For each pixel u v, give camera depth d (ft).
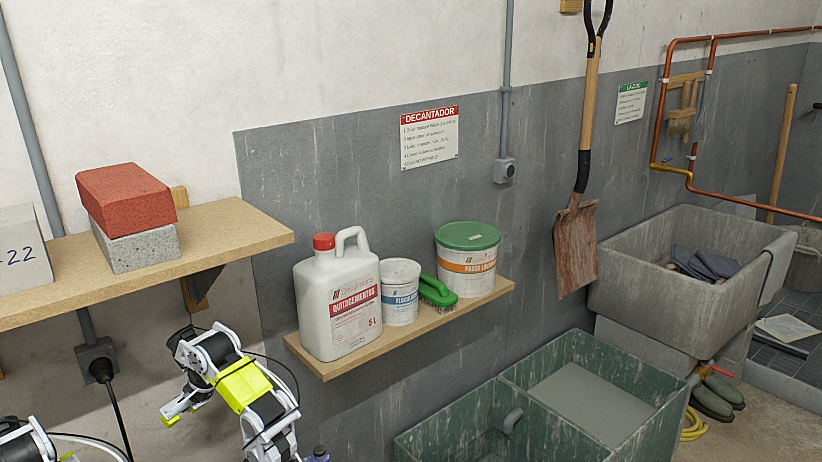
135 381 3.697
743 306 6.644
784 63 10.022
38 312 2.337
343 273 3.862
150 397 3.805
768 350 8.776
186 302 3.691
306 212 4.170
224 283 3.916
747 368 8.590
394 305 4.397
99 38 2.965
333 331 3.946
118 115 3.143
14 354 3.157
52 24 2.808
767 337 8.826
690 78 7.563
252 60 3.559
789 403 8.194
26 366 3.219
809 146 11.137
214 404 4.169
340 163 4.237
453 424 6.164
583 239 6.449
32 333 3.188
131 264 2.622
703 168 8.956
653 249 8.209
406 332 4.396
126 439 3.334
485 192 5.482
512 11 4.877
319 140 4.053
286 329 4.381
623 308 7.010
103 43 2.984
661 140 7.659
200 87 3.396
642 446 5.806
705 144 8.716
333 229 4.386
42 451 2.384
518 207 5.921
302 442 4.877
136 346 3.629
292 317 4.384
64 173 3.051
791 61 10.243
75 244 2.954
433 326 4.551
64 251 2.869
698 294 6.153
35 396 3.303
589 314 7.823
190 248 2.873
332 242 3.867
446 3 4.457
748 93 9.282
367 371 5.149
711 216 8.228
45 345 3.255
